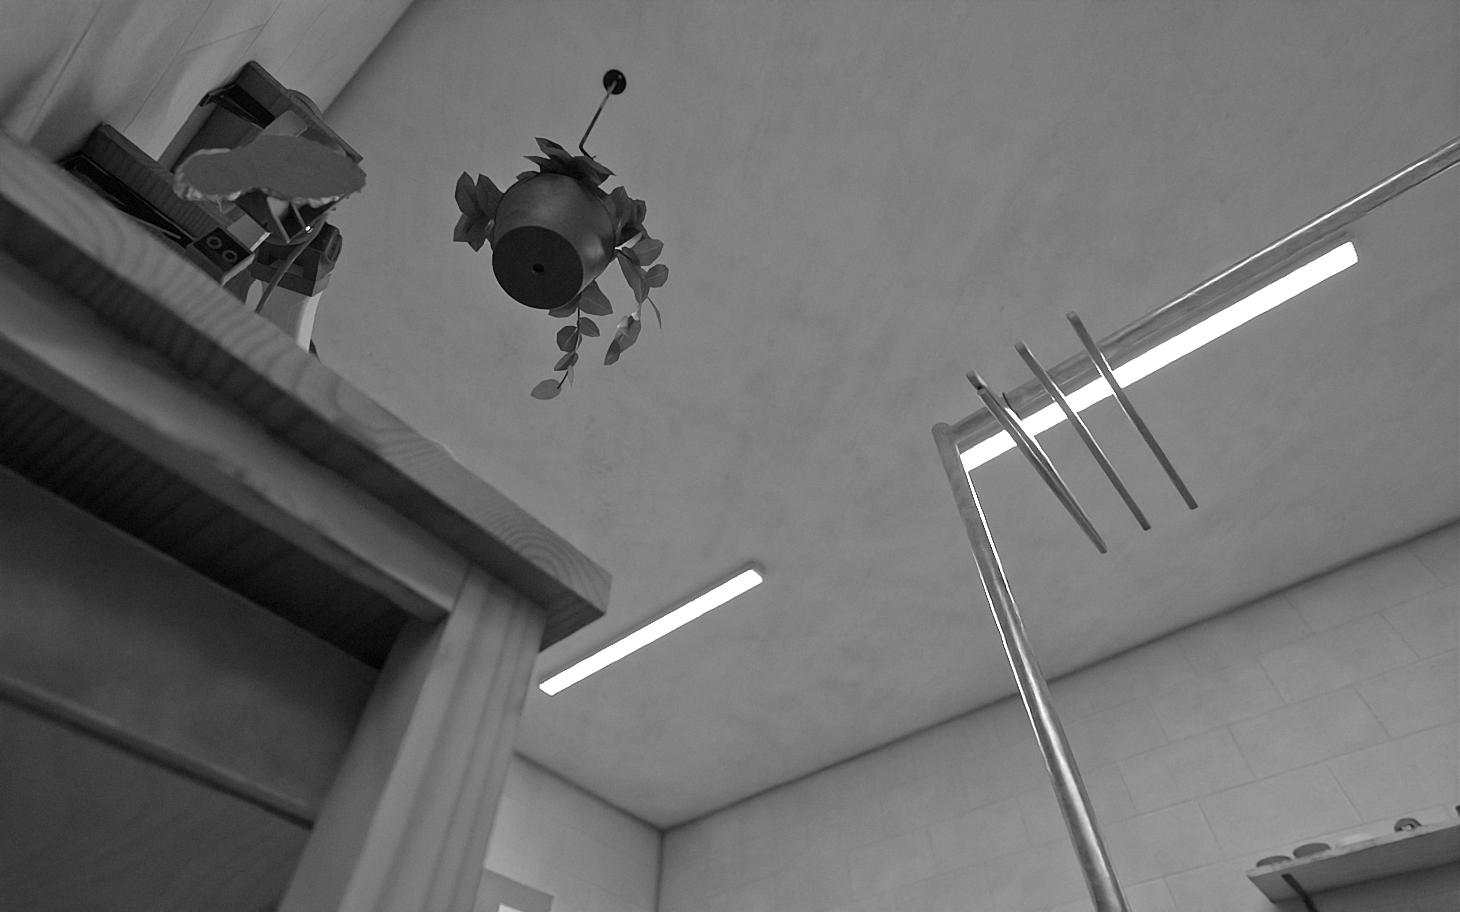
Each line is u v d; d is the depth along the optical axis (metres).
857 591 2.894
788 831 3.614
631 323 1.084
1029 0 1.673
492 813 0.428
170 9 0.740
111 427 0.391
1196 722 2.756
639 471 2.540
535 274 1.031
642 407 2.376
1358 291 2.090
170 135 1.035
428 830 0.394
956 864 3.002
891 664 3.174
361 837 0.373
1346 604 2.677
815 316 2.167
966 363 2.256
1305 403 2.323
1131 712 2.926
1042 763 3.028
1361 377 2.262
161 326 0.405
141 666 0.411
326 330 2.224
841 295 2.125
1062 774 0.796
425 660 0.459
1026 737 3.137
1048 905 2.702
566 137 1.872
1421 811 2.221
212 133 1.122
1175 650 2.963
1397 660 2.482
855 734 3.509
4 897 0.521
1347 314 2.134
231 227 0.771
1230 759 2.616
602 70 1.776
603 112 1.834
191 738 0.412
